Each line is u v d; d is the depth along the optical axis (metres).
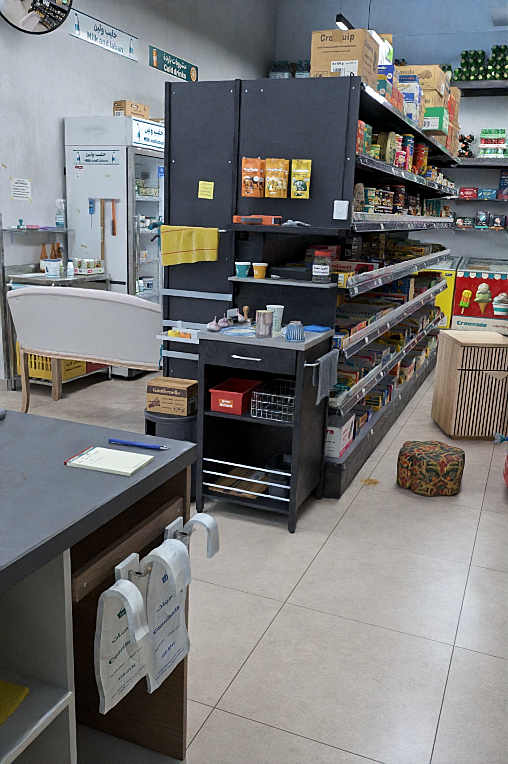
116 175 5.170
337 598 2.520
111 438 1.414
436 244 6.369
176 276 3.440
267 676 2.081
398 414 4.798
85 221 5.363
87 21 5.403
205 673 2.084
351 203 3.029
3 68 4.658
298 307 3.223
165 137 3.284
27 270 5.106
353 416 3.616
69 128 5.235
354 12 8.546
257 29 8.406
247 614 2.398
